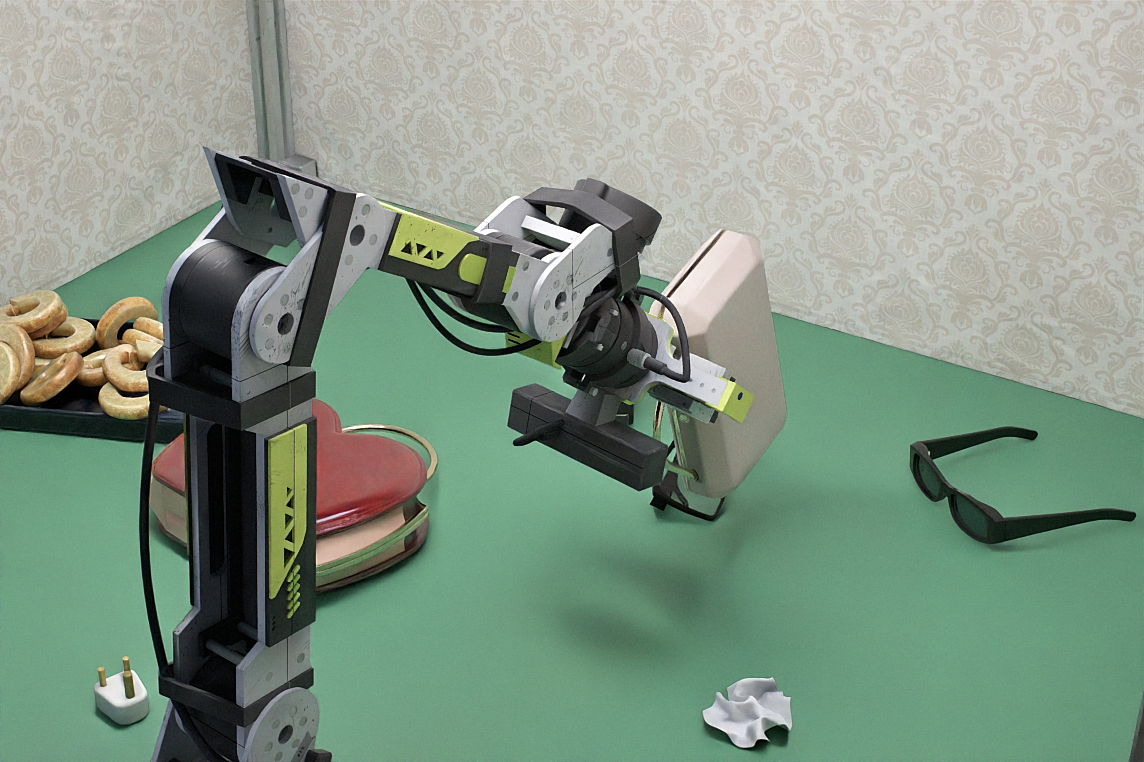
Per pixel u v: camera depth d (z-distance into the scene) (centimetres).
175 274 100.3
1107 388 171.6
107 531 154.5
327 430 154.8
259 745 109.4
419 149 203.1
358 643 142.3
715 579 149.5
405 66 199.2
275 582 105.8
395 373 176.7
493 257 112.2
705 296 137.8
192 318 99.6
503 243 113.0
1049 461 164.6
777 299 186.7
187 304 99.6
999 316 174.3
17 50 177.6
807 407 172.0
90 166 190.1
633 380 132.3
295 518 105.4
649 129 186.1
